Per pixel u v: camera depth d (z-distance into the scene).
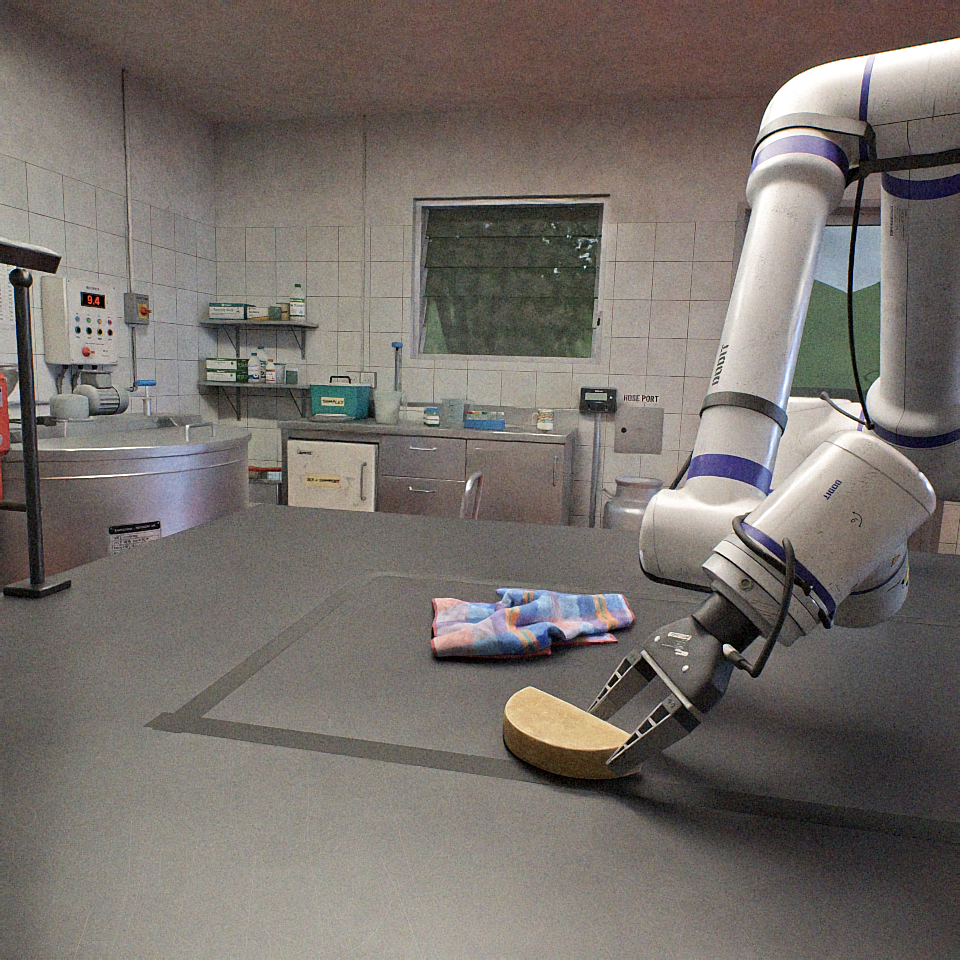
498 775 0.601
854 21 2.882
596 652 0.876
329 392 4.103
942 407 1.116
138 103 3.723
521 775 0.602
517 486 3.620
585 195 3.955
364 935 0.427
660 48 3.174
